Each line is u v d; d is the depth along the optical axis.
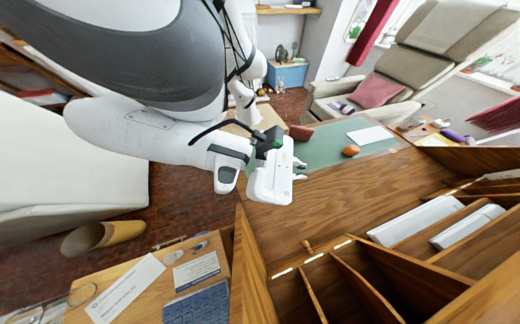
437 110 1.297
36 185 0.517
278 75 1.872
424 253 0.221
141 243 0.885
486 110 0.983
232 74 0.461
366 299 0.195
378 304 0.163
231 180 0.147
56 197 0.554
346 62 1.794
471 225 0.238
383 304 0.150
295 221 0.362
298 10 1.304
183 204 1.041
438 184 0.446
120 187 0.819
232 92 0.546
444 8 0.674
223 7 0.280
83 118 0.108
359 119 0.637
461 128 1.212
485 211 0.255
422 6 0.737
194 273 0.390
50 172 0.568
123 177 0.867
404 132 0.826
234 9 0.296
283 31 1.636
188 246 0.428
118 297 0.355
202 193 1.097
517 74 0.948
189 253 0.417
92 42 0.052
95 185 0.700
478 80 1.009
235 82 0.501
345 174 0.455
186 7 0.059
